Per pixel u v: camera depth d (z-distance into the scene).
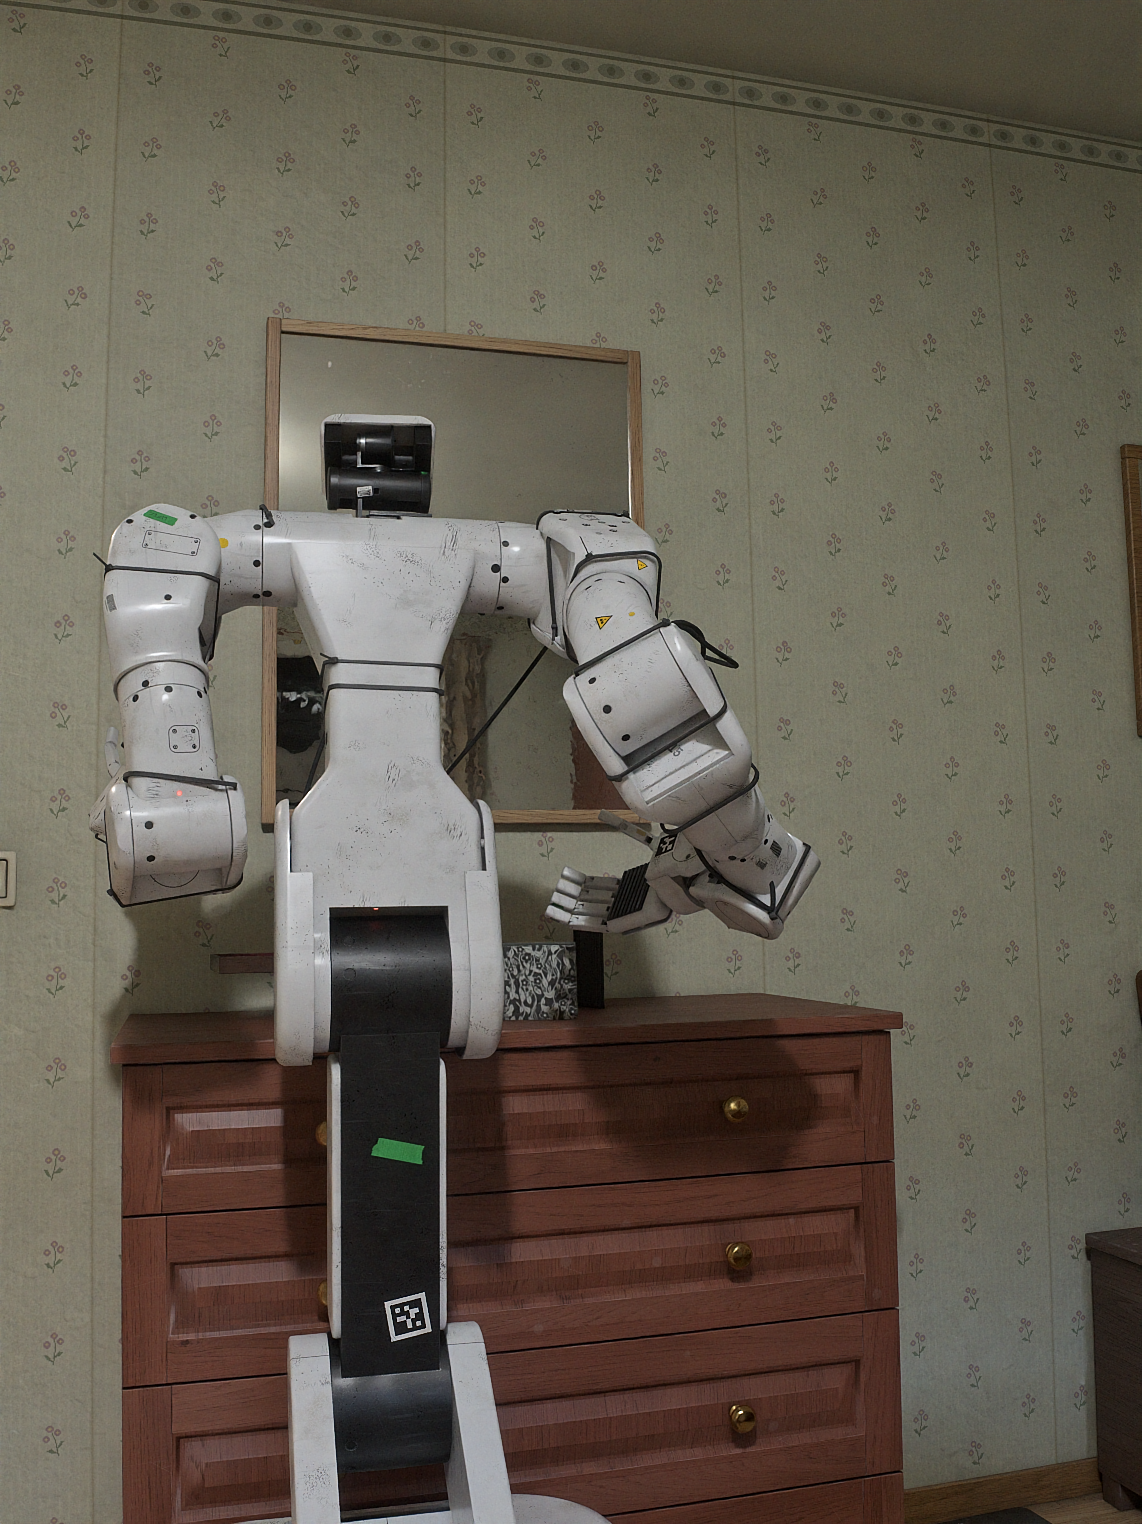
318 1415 1.265
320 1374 1.304
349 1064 1.318
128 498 2.076
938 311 2.509
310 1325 1.573
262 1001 2.051
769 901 1.387
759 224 2.425
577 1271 1.665
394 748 1.383
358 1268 1.312
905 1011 2.337
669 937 2.236
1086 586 2.532
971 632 2.453
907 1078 2.325
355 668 1.392
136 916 2.014
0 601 2.009
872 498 2.427
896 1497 1.744
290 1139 1.590
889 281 2.487
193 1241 1.547
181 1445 1.526
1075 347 2.585
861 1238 1.771
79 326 2.082
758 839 1.335
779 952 2.286
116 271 2.107
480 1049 1.351
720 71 2.439
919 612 2.428
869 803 2.361
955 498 2.474
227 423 2.129
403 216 2.245
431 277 2.246
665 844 1.517
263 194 2.184
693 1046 1.735
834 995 2.305
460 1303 1.629
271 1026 1.759
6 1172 1.928
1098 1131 2.416
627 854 2.232
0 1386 1.894
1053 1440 2.329
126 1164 1.537
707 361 2.367
